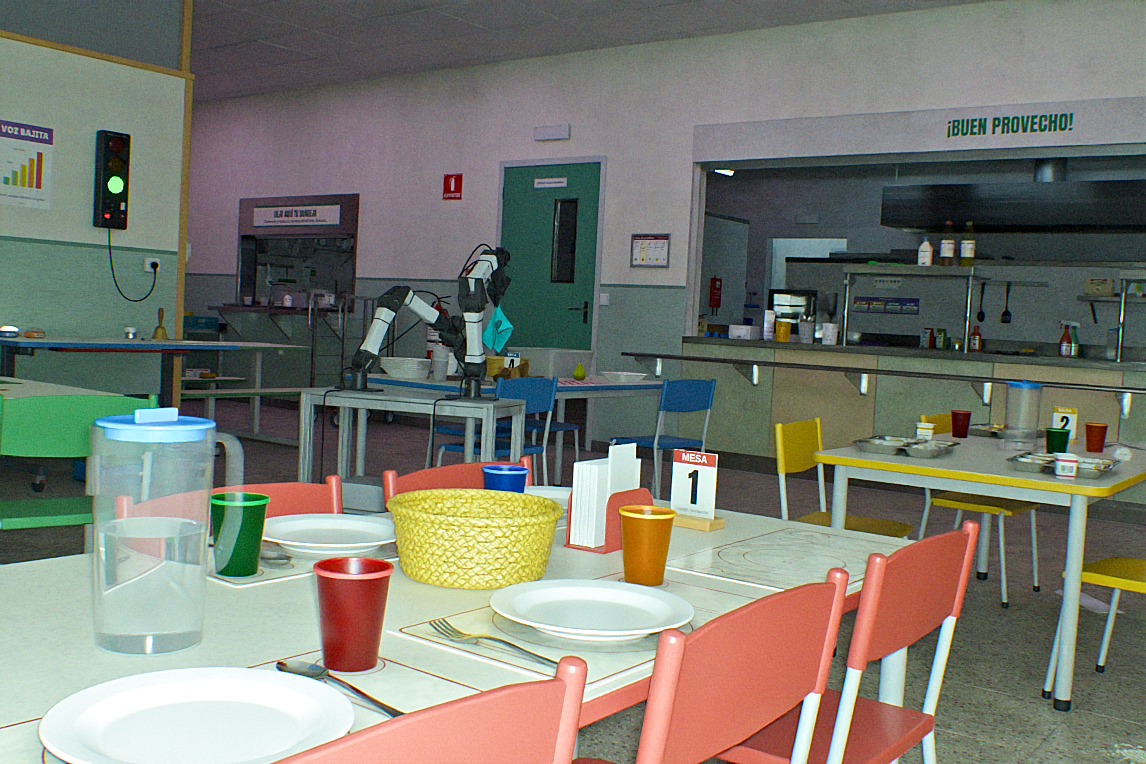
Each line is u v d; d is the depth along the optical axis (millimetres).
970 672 3123
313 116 9911
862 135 6822
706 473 1879
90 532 3267
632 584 1344
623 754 2400
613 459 1667
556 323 8284
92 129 5912
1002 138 6317
